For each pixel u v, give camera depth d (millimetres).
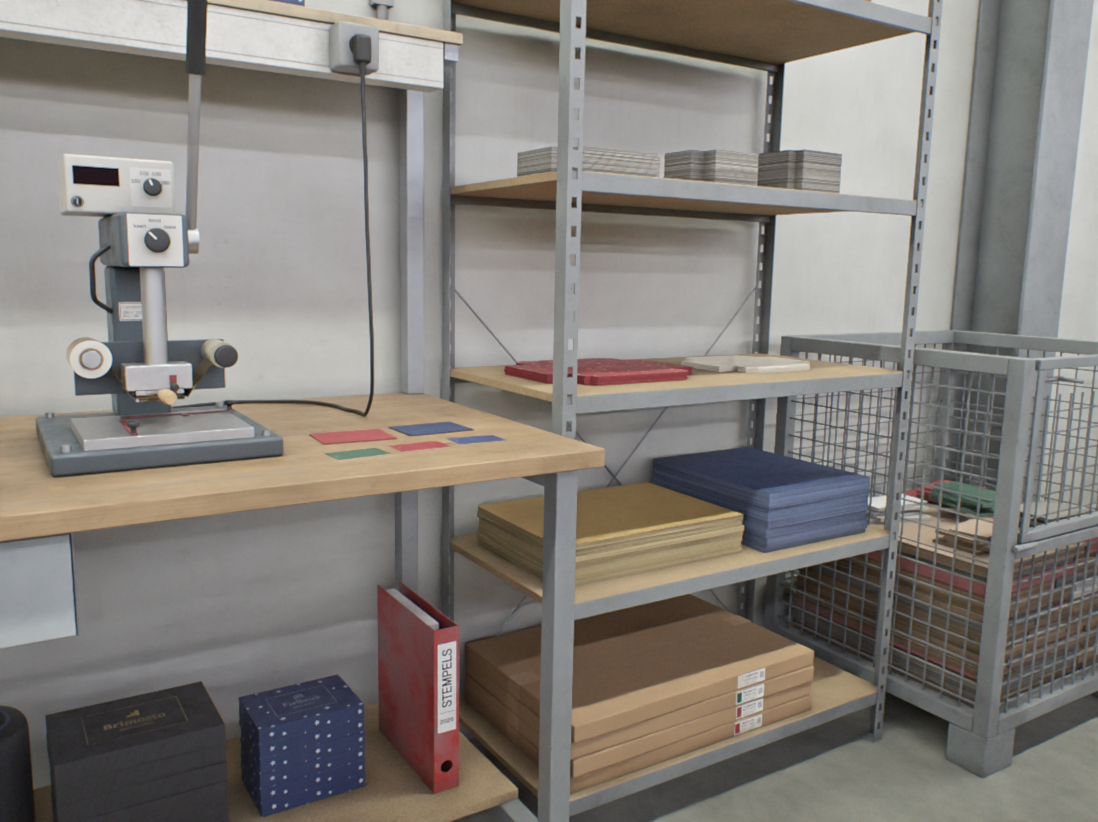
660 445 2461
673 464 2294
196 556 1841
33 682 1712
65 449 1171
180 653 1851
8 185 1577
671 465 2296
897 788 2087
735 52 2304
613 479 2353
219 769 1497
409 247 1917
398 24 1652
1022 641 2266
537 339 2202
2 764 1427
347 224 1909
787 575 2815
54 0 1368
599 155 1716
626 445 2398
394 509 2063
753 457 2399
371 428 1551
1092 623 2436
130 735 1450
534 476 1471
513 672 2000
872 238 2802
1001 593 2062
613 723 1825
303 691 1689
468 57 2001
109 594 1762
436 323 2052
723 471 2225
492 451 1378
